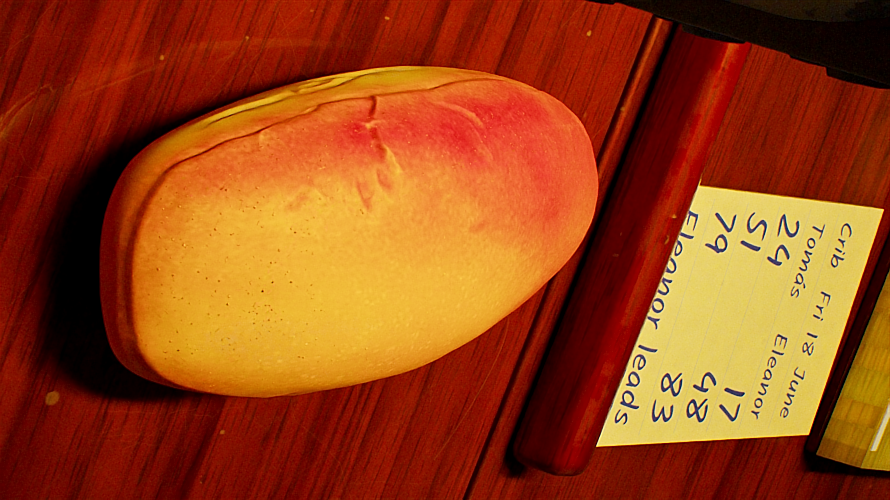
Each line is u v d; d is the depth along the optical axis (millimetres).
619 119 633
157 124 493
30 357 486
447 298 500
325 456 578
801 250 732
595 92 618
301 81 509
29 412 491
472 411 622
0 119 458
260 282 466
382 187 479
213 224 459
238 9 501
